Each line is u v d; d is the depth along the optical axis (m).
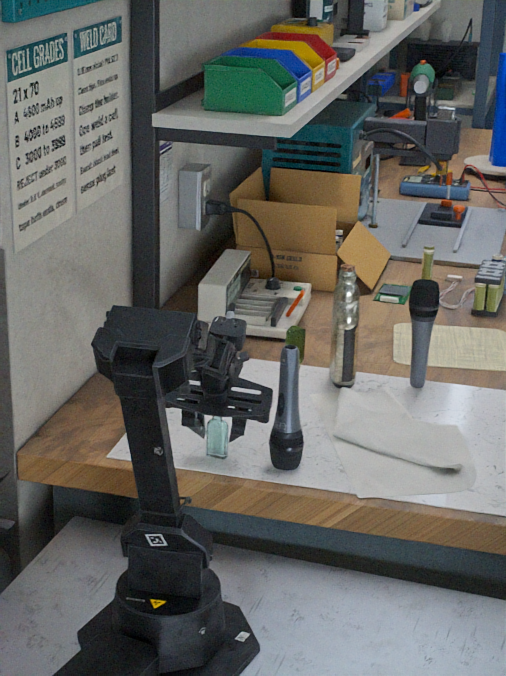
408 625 1.501
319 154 2.618
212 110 2.017
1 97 1.551
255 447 1.747
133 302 2.149
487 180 3.305
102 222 1.954
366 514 1.610
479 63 3.933
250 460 1.709
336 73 2.421
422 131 2.673
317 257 2.386
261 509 1.648
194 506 1.674
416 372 1.948
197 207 2.329
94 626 1.466
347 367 1.923
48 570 1.595
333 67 2.368
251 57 2.088
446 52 4.463
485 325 2.249
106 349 1.190
